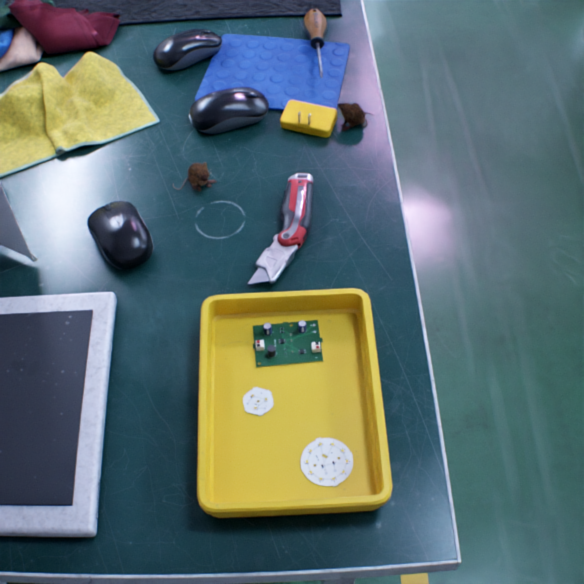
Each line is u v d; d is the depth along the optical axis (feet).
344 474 2.197
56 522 2.073
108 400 2.386
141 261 2.651
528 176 6.344
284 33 3.507
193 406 2.371
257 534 2.127
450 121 6.755
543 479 4.763
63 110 3.159
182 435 2.313
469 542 4.538
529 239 5.935
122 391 2.404
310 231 2.777
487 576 4.405
